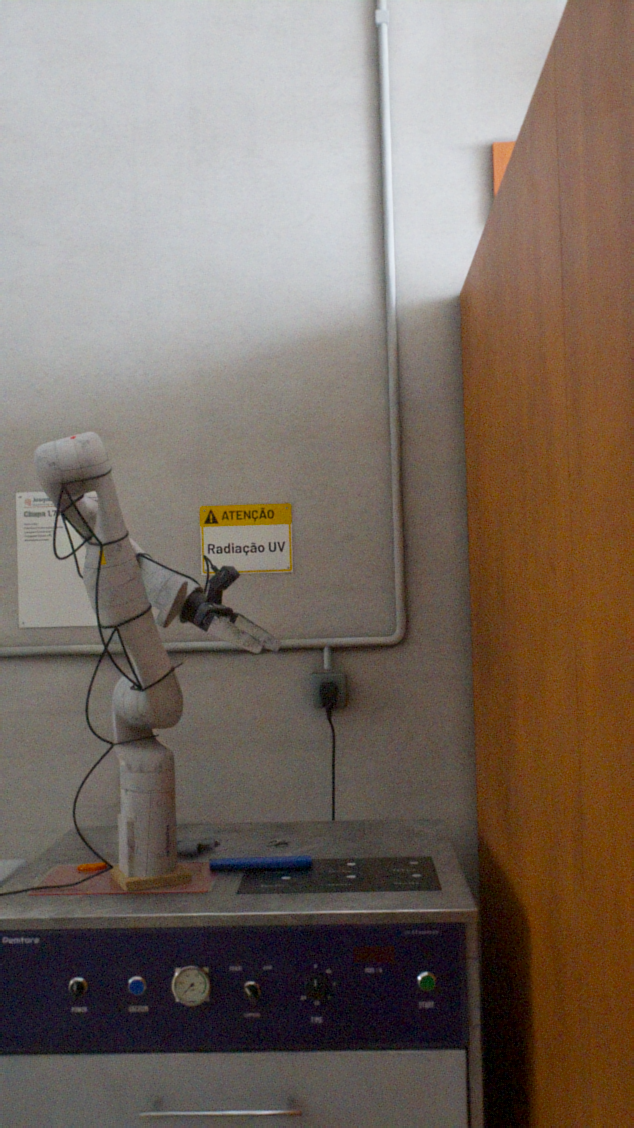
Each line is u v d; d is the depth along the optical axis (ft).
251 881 5.895
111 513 5.517
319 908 5.359
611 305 3.343
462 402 7.635
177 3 7.785
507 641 5.817
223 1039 5.310
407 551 7.628
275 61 7.746
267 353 7.701
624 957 3.432
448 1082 5.261
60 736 7.702
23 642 7.728
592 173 3.540
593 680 3.755
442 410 7.640
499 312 5.739
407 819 7.361
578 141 3.731
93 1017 5.339
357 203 7.698
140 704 5.816
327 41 7.733
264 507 7.666
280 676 7.646
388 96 7.658
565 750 4.297
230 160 7.743
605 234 3.391
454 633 7.602
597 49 3.421
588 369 3.685
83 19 7.811
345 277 7.690
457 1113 5.256
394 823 7.248
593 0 3.454
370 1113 5.274
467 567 7.608
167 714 5.851
